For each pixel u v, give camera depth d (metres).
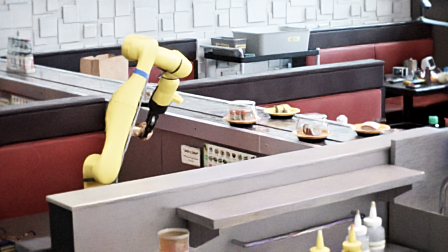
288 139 3.829
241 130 4.018
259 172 2.681
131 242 2.472
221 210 2.497
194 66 7.435
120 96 3.416
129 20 7.237
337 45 8.130
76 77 5.637
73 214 2.364
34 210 4.603
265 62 8.035
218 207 2.525
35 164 4.578
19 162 4.527
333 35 8.090
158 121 4.468
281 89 5.533
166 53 3.615
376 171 2.871
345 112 5.792
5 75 5.789
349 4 8.508
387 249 2.921
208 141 4.216
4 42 6.671
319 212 2.837
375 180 2.767
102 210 2.411
